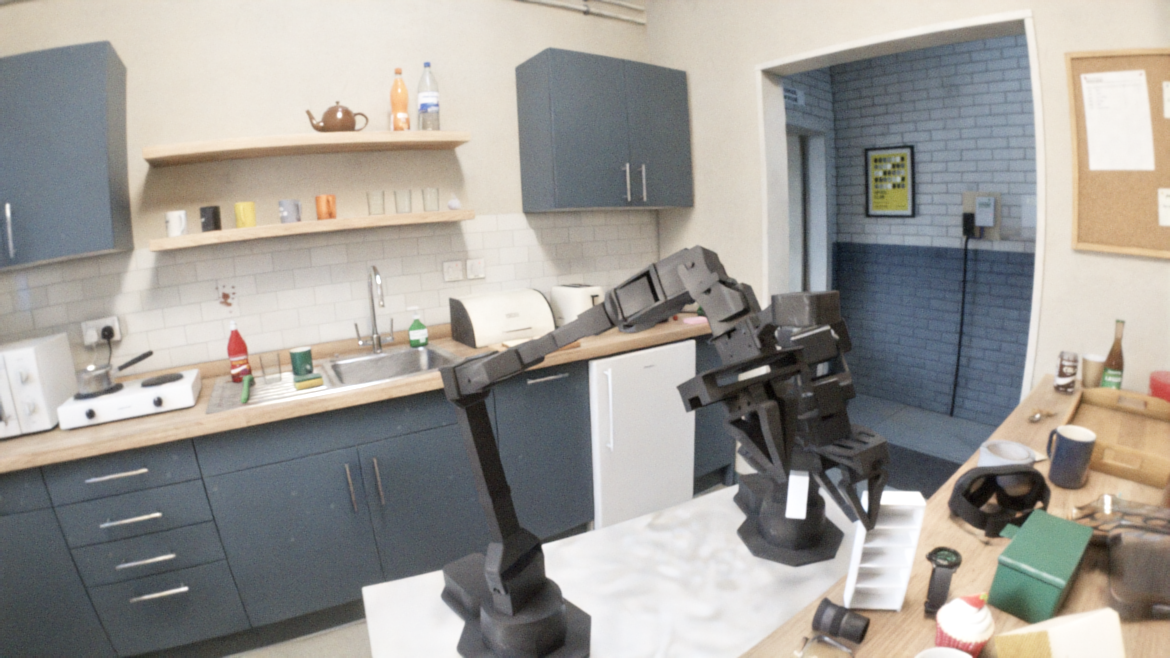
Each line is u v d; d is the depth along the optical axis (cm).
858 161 364.5
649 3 262.2
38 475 108.9
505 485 73.5
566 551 100.1
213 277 179.7
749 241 240.0
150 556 129.8
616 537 104.0
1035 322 137.2
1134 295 108.2
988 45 258.6
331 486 160.0
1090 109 108.3
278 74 179.4
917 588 56.8
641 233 285.7
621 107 229.5
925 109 309.7
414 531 177.9
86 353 155.8
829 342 52.5
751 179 232.1
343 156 199.8
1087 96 108.0
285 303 196.5
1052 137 121.9
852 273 388.0
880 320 373.1
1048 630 34.1
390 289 219.2
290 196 191.4
